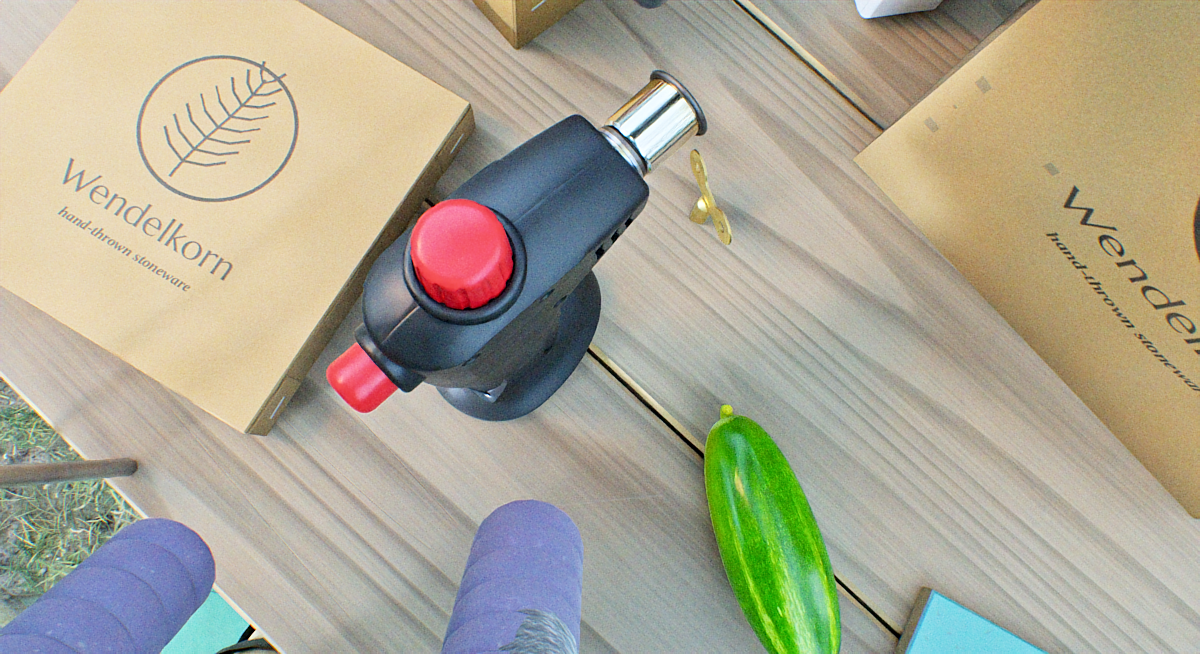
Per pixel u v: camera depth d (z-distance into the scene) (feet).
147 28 0.990
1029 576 1.039
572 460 1.012
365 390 0.609
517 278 0.580
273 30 1.005
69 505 3.527
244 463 0.975
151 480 0.961
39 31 1.051
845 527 1.029
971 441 1.065
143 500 0.956
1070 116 0.767
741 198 1.098
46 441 3.585
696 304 1.065
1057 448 1.075
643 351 1.047
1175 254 0.765
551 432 1.016
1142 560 1.057
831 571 0.925
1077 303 0.943
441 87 1.012
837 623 0.908
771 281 1.080
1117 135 0.736
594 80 1.110
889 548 1.029
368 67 1.008
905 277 1.099
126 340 0.919
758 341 1.063
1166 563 1.059
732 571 0.927
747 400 1.047
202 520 0.958
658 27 1.135
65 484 3.559
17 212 0.934
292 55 1.001
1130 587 1.049
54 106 0.962
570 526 0.331
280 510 0.969
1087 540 1.055
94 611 0.282
